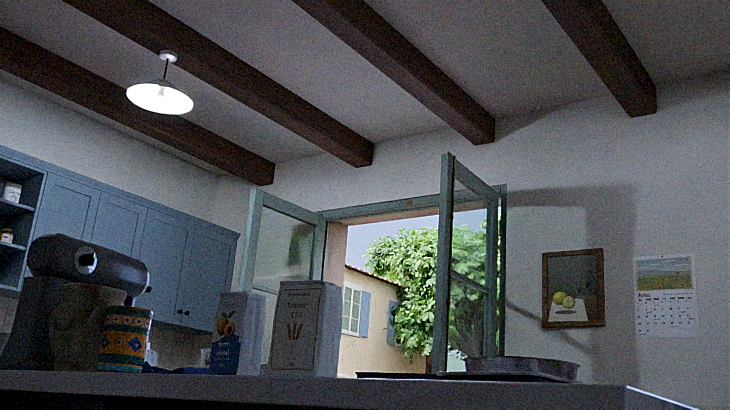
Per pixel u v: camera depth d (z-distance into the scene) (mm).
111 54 4063
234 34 3752
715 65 3684
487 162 4416
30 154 4568
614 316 3683
